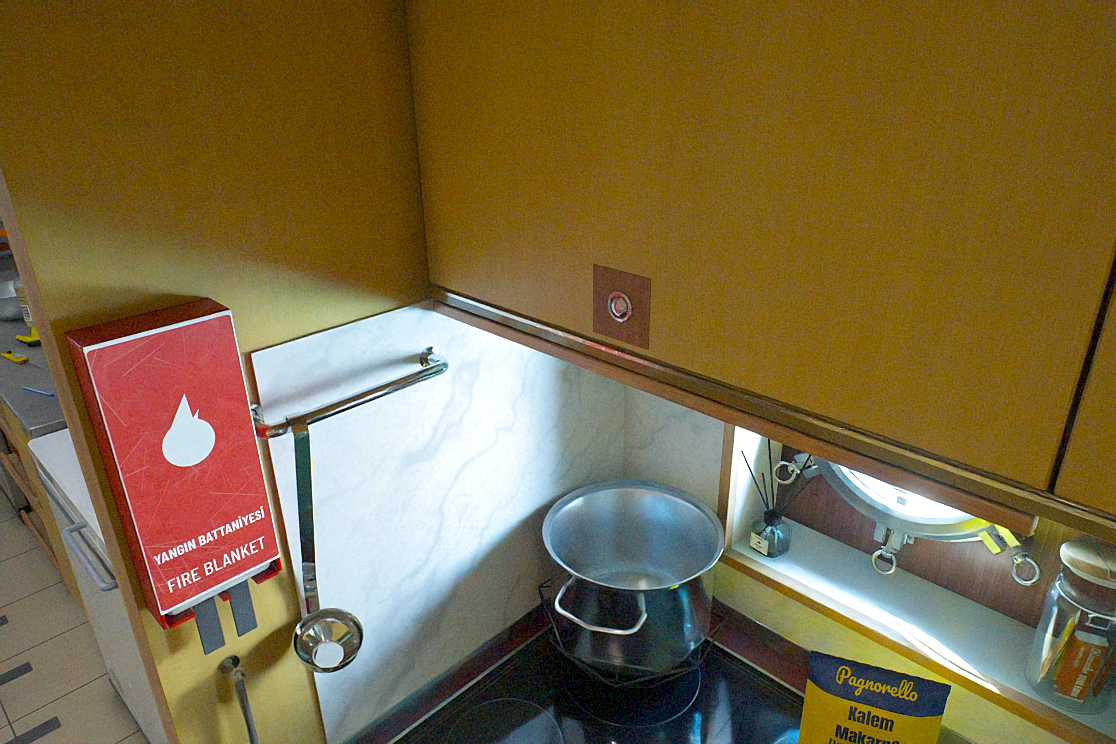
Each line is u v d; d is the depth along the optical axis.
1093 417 0.458
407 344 0.913
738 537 1.240
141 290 0.686
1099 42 0.403
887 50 0.477
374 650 1.016
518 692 1.128
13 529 3.043
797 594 1.135
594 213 0.691
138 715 2.037
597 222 0.692
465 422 1.019
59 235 0.629
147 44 0.636
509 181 0.758
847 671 0.891
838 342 0.561
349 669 0.993
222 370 0.709
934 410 0.526
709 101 0.575
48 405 2.073
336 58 0.755
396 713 1.076
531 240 0.762
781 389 0.608
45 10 0.581
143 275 0.683
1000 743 0.978
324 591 0.927
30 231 0.613
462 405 1.006
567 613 1.033
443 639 1.110
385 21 0.782
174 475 0.704
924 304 0.509
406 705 1.086
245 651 0.874
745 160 0.569
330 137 0.774
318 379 0.838
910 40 0.466
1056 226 0.442
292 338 0.806
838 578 1.158
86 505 1.650
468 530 1.083
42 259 0.625
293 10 0.713
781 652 1.190
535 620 1.256
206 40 0.667
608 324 0.721
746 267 0.597
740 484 1.190
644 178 0.640
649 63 0.602
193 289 0.718
